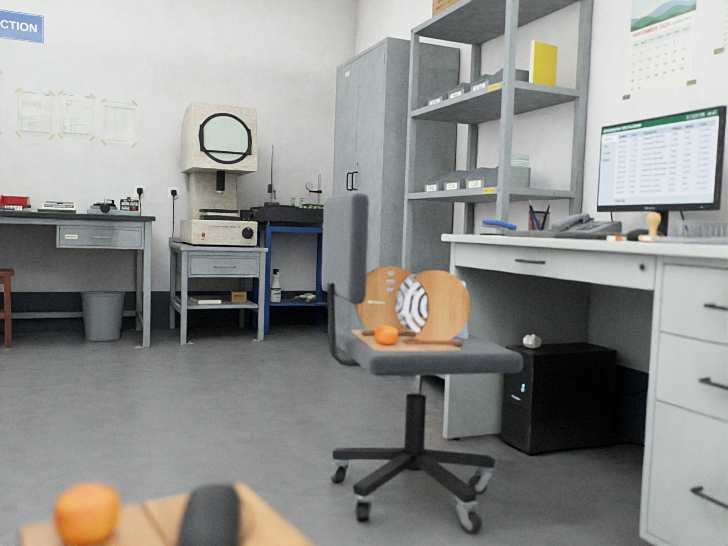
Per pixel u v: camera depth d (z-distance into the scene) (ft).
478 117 10.842
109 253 14.998
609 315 8.269
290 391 10.060
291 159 16.501
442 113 10.591
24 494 5.991
